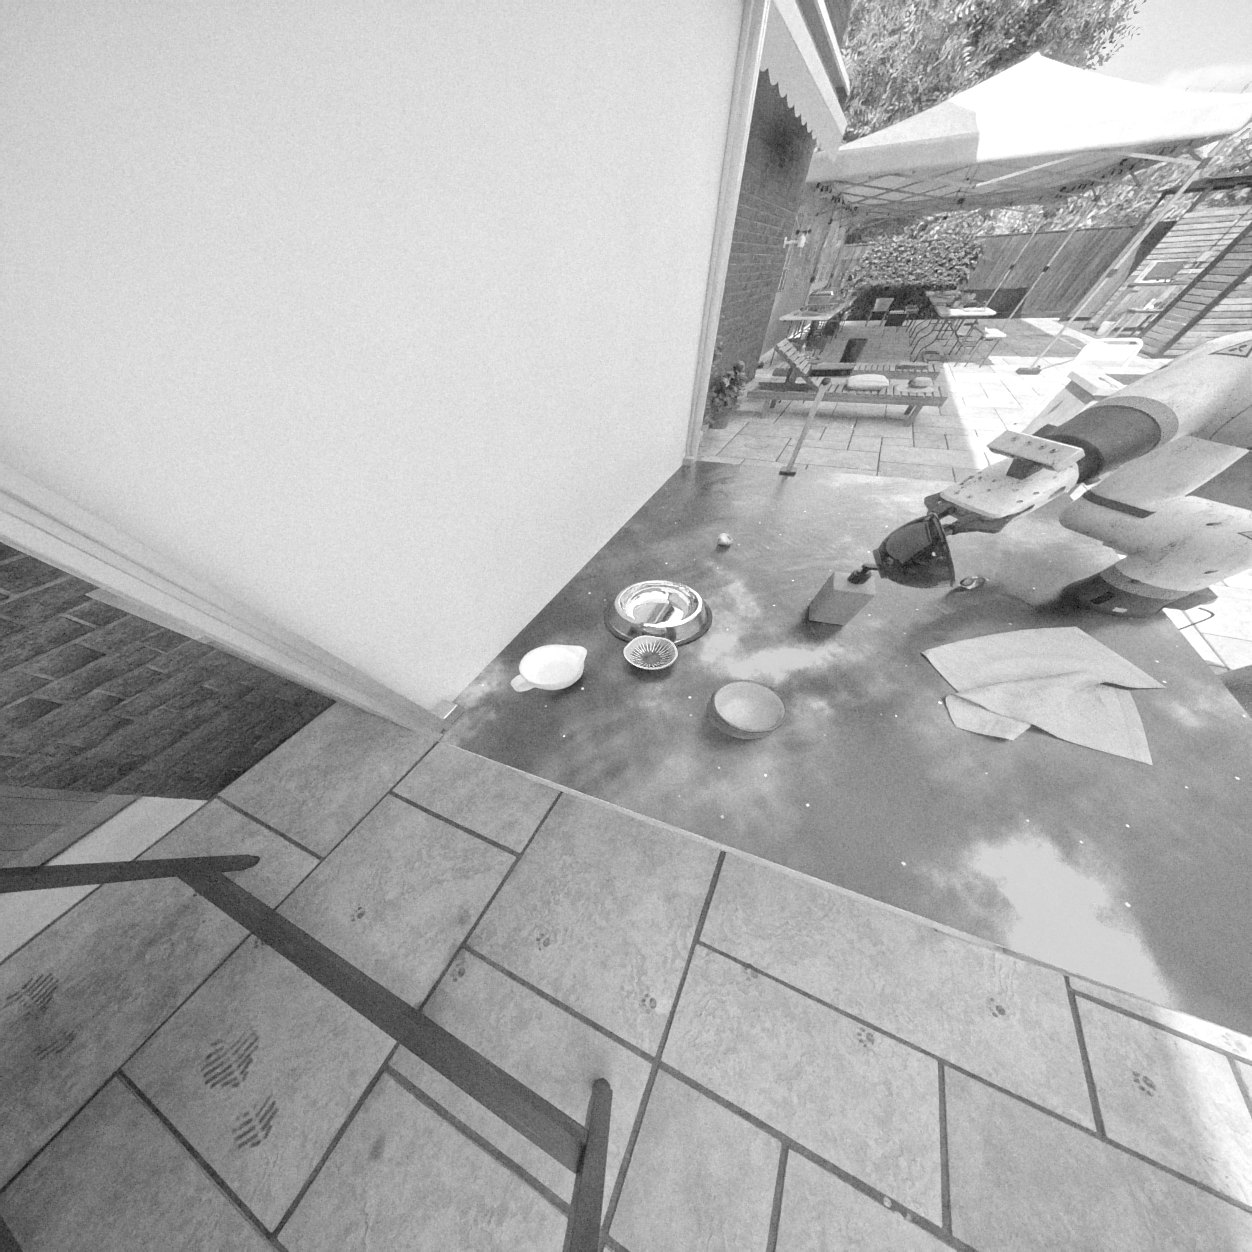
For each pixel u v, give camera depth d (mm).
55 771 918
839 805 519
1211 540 623
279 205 259
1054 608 789
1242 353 365
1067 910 426
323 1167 721
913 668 688
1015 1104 742
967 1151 705
